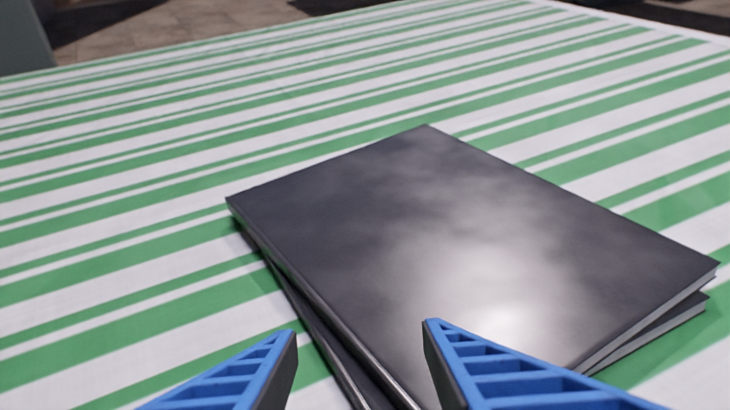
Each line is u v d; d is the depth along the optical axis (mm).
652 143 403
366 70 605
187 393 107
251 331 272
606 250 273
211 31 4160
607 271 260
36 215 390
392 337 235
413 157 377
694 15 3392
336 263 283
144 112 550
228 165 432
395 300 255
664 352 239
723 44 572
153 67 684
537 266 267
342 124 482
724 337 244
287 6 4712
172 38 4070
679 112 443
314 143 454
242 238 342
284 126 490
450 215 311
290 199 342
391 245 292
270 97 557
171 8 5054
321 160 426
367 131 465
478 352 121
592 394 88
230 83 606
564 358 218
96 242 353
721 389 221
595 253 272
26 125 546
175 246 341
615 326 230
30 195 417
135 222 370
